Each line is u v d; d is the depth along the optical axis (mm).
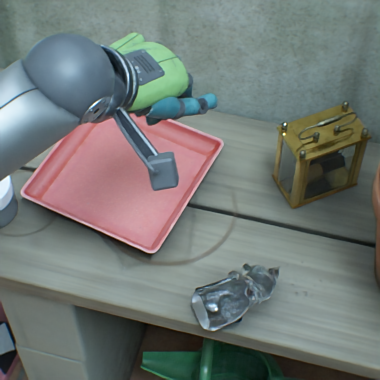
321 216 1020
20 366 1559
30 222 1020
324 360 927
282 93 1073
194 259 987
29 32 1110
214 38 1029
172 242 1001
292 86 1058
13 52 1151
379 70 998
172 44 1056
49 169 1040
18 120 634
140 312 955
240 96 1098
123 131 698
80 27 1077
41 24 1092
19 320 1095
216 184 1049
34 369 1220
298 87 1057
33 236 1008
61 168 1053
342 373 1543
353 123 978
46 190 1035
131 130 716
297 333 932
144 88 777
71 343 1109
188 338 1587
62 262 987
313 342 926
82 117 672
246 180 1051
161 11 1017
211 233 1008
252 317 944
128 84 725
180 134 1070
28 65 663
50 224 1018
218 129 1098
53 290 971
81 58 656
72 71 652
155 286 968
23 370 1556
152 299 958
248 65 1050
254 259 987
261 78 1062
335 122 978
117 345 1346
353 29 959
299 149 957
